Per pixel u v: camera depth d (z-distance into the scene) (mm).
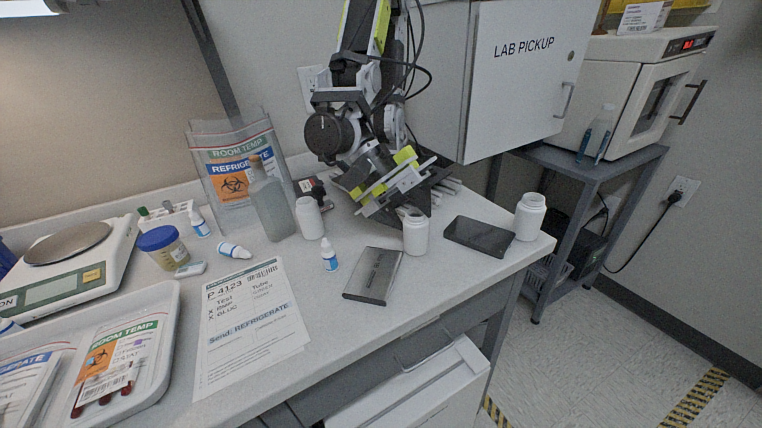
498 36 583
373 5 439
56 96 532
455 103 676
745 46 811
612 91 852
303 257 531
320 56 709
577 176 910
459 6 572
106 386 338
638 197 1121
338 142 374
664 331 1243
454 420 812
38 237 606
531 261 504
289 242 573
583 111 941
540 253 505
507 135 751
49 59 506
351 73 419
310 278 484
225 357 376
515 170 1352
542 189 1499
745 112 850
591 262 1285
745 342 1024
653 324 1274
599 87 878
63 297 457
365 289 437
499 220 574
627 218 1185
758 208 890
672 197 1044
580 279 1351
